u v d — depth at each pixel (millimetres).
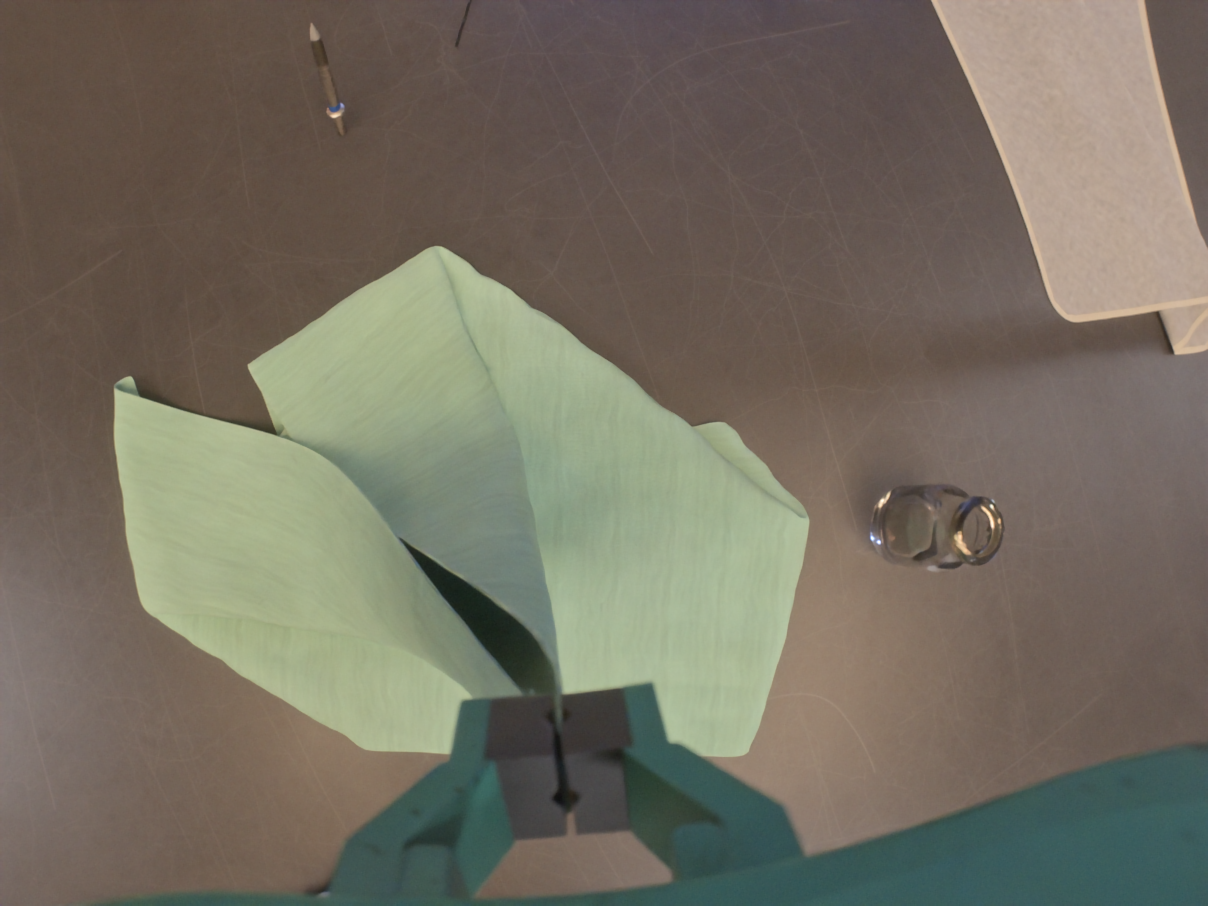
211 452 247
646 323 271
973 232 289
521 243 270
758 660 256
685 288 274
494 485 198
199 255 258
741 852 59
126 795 233
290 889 237
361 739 240
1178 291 294
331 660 242
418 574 155
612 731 85
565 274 270
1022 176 295
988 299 287
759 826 63
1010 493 279
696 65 284
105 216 255
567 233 272
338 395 247
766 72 287
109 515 245
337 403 247
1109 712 276
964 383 281
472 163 271
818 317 277
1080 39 301
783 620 257
